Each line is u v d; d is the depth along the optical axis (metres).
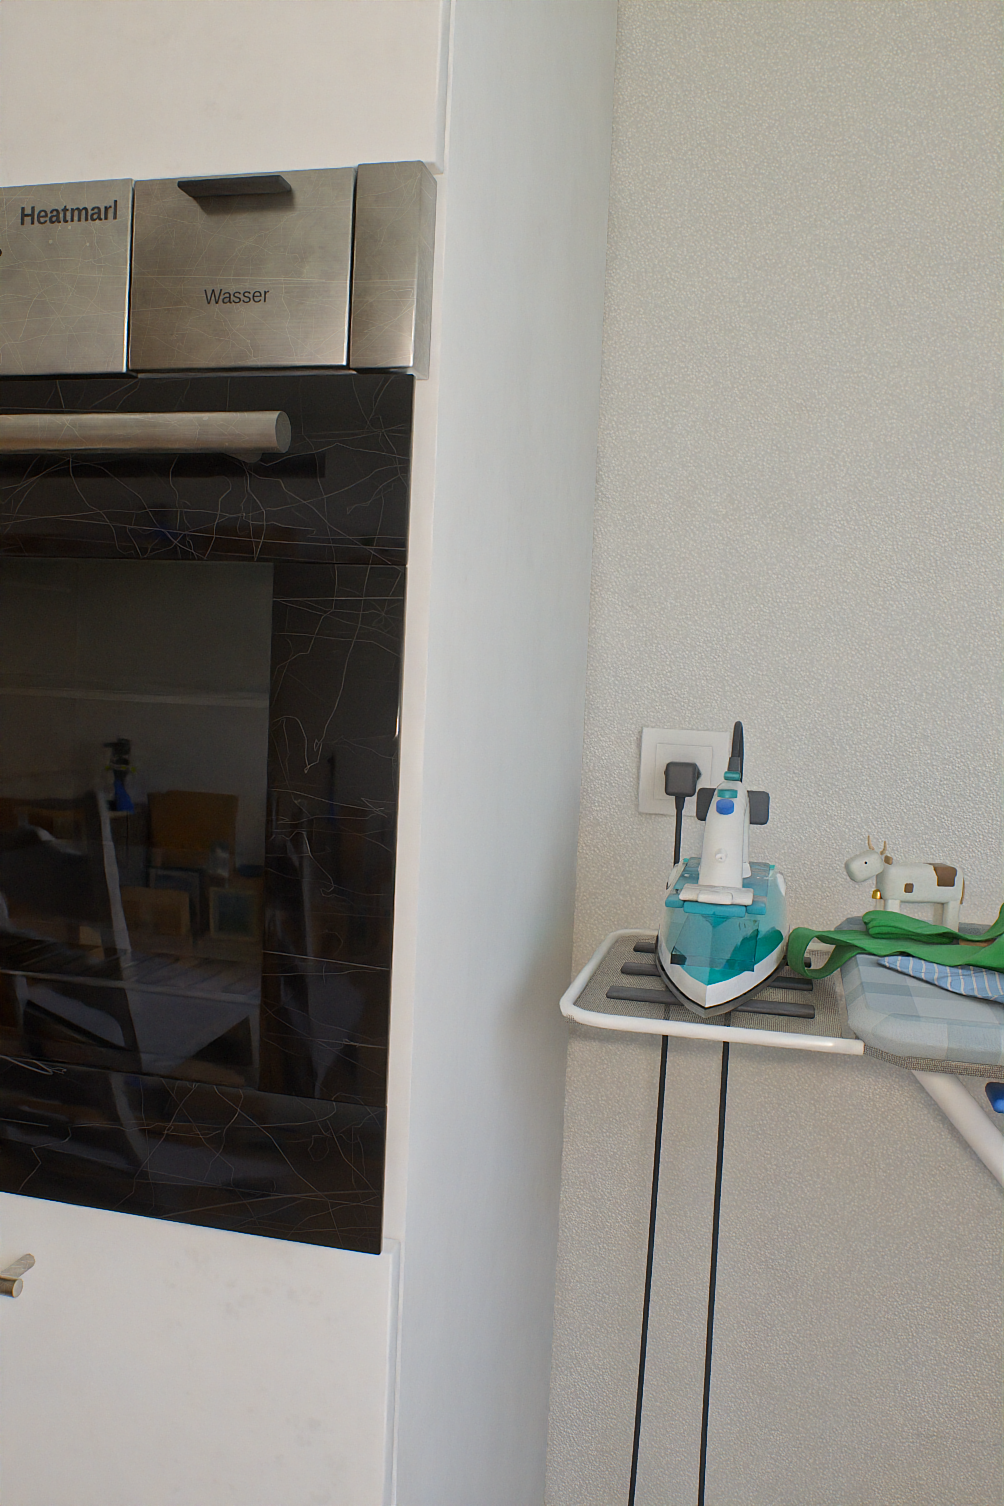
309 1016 0.679
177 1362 0.732
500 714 0.872
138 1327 0.737
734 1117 1.230
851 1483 1.225
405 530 0.649
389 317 0.644
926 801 1.170
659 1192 1.252
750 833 1.210
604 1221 1.267
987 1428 1.191
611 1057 1.255
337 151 0.664
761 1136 1.225
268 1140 0.689
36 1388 0.756
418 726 0.694
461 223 0.702
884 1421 1.214
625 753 1.233
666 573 1.213
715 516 1.199
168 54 0.683
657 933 1.132
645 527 1.215
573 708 1.164
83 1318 0.745
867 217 1.149
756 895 0.923
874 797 1.181
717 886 0.925
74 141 0.699
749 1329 1.239
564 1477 1.294
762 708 1.200
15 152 0.708
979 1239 1.182
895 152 1.140
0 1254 0.756
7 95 0.707
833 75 1.148
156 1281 0.732
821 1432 1.229
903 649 1.166
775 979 0.963
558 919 1.153
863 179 1.148
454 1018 0.797
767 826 1.205
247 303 0.662
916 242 1.141
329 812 0.669
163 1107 0.703
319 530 0.660
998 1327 1.183
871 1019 0.791
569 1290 1.280
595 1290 1.274
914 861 1.176
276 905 0.679
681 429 1.201
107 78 0.692
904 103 1.135
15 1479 0.765
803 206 1.162
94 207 0.679
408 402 0.645
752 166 1.170
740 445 1.189
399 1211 0.714
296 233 0.653
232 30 0.674
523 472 0.897
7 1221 0.753
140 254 0.675
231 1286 0.720
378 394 0.648
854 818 1.186
